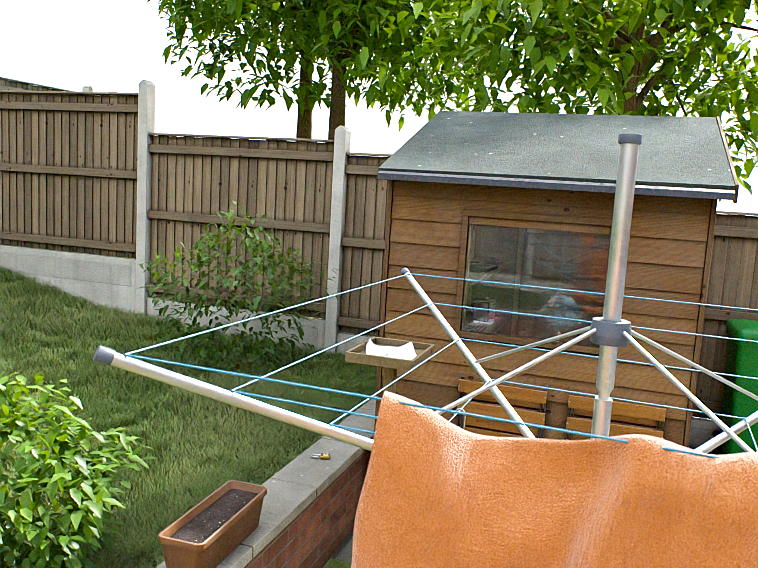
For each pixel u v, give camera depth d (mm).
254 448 3955
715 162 3288
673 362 3229
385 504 996
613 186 3105
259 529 2749
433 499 987
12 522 2426
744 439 4704
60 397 2797
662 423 3276
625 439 903
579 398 3323
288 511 2912
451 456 1011
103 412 4368
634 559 892
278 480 3205
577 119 4112
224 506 2636
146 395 4694
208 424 4184
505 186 3317
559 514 960
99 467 2407
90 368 5016
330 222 6042
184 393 4707
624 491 887
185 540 2376
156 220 6673
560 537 957
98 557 2730
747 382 4640
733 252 5137
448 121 4231
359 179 5994
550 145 3675
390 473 993
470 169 3392
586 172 3260
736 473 839
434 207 3513
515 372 1491
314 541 3245
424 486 987
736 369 4659
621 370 3309
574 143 3684
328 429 1335
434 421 1011
